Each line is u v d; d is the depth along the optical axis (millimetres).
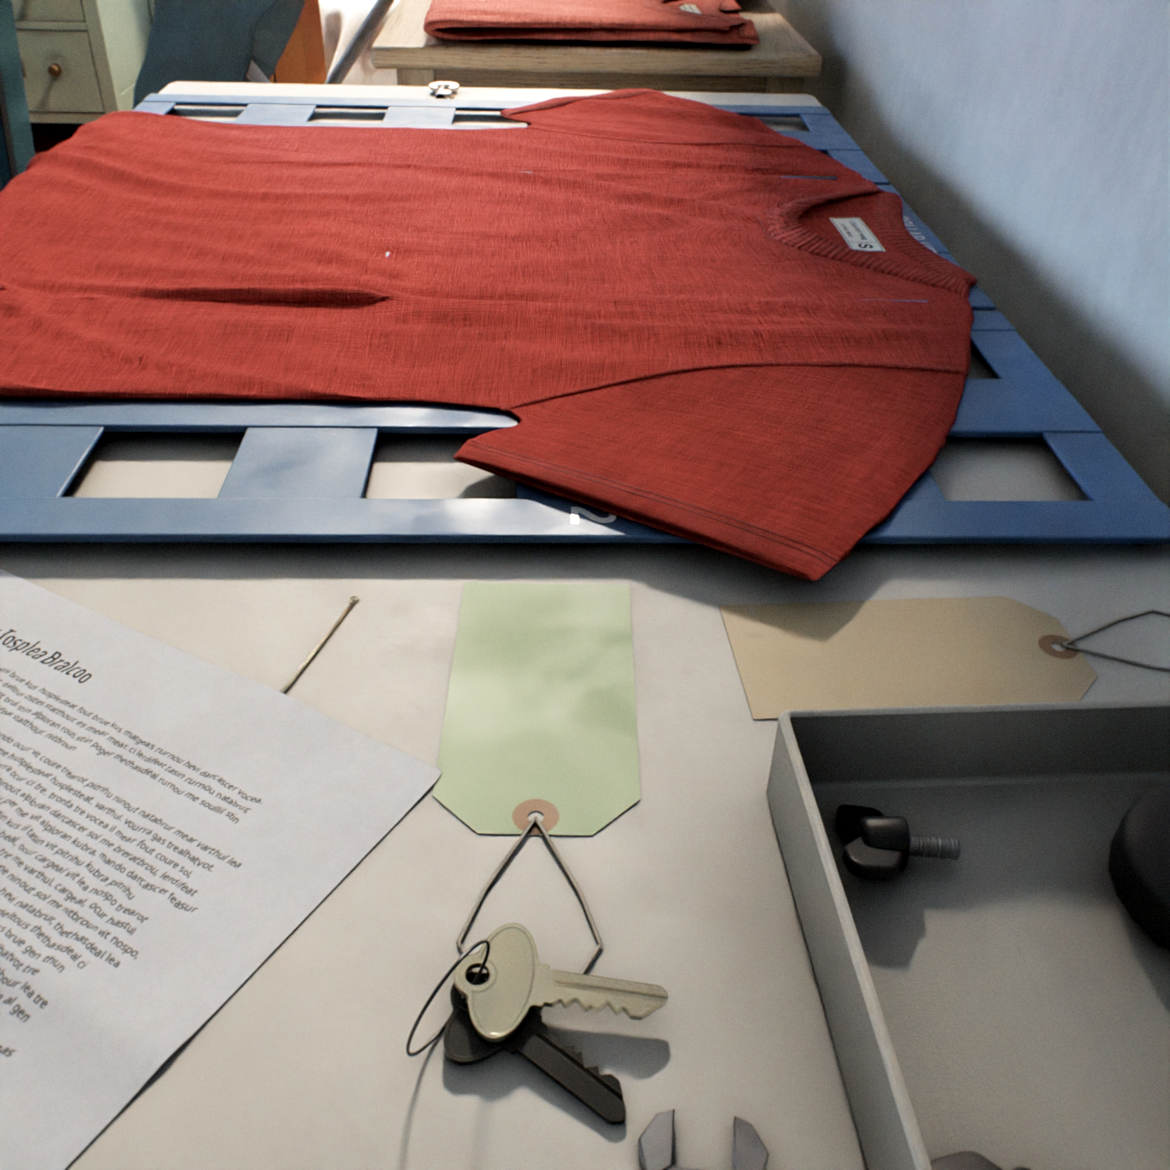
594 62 1124
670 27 1132
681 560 430
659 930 292
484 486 471
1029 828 319
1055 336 694
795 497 444
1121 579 427
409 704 360
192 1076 257
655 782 335
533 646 385
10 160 977
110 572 414
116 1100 251
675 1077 259
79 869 303
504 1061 261
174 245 654
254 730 346
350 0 3020
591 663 378
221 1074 257
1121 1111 251
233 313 578
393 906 296
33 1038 262
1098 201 641
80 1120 247
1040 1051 263
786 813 306
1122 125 615
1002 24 774
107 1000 270
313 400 505
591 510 439
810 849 283
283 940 286
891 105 1016
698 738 351
